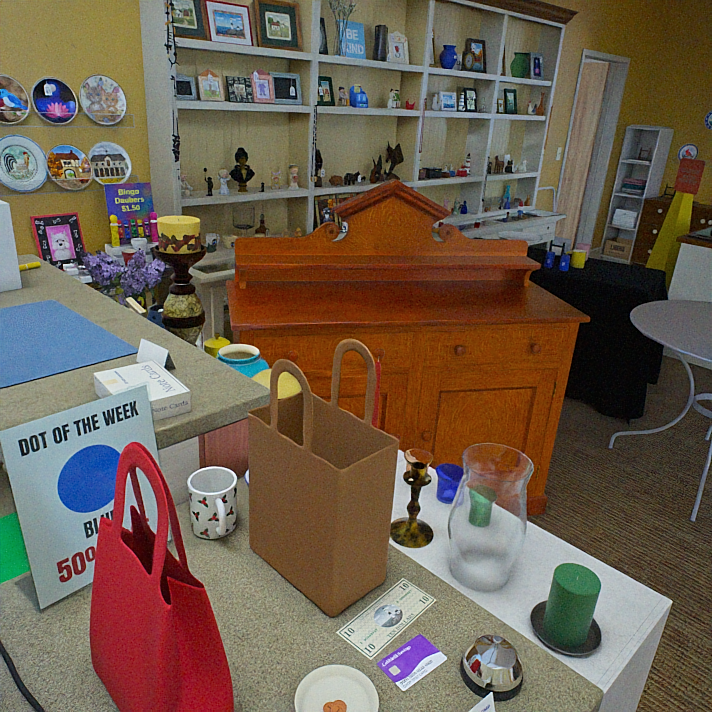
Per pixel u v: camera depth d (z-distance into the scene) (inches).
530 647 35.02
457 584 44.42
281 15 127.77
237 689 31.47
